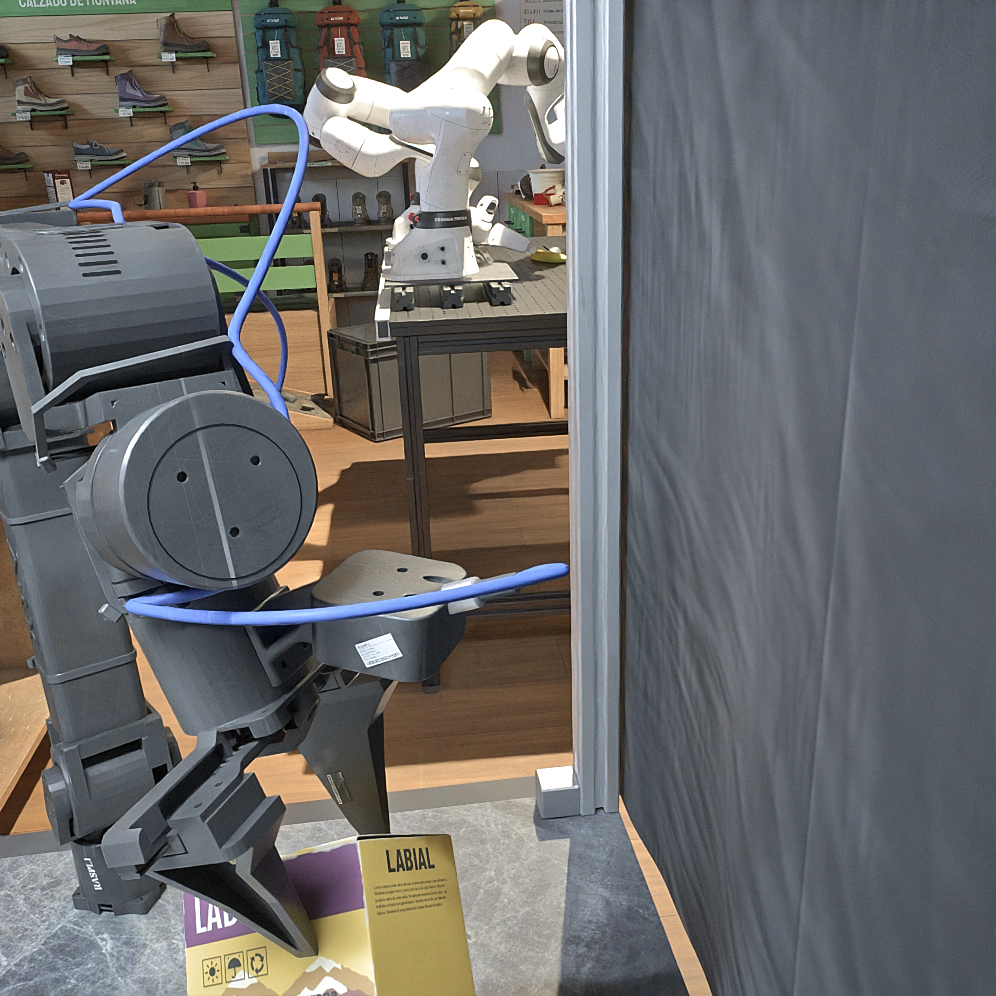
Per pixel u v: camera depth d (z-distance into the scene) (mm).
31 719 1900
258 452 312
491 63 2195
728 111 444
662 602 622
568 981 605
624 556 694
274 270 4542
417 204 2871
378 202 5850
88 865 658
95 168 5935
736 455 470
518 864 702
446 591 311
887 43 297
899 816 330
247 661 368
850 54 319
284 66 5674
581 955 623
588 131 578
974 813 293
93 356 345
